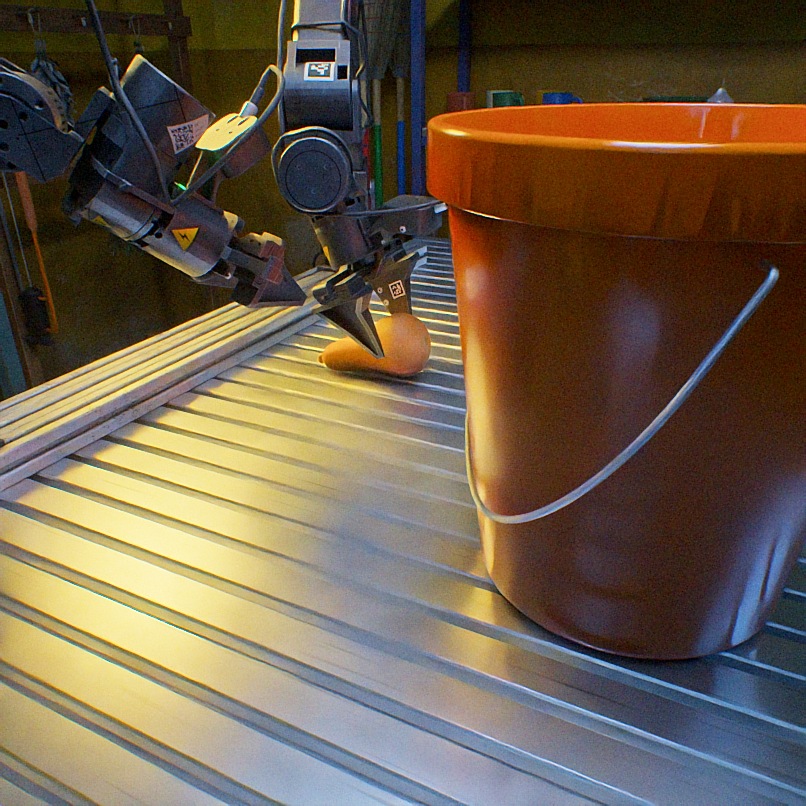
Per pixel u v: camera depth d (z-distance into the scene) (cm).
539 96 200.4
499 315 34.1
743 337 28.7
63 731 36.1
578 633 40.0
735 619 38.3
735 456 31.8
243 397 72.0
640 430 31.9
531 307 32.1
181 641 41.7
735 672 39.0
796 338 28.8
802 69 184.5
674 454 32.0
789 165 24.4
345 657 40.4
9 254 197.7
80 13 202.5
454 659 40.1
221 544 51.4
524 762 34.8
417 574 46.8
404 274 76.2
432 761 34.3
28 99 45.4
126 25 217.5
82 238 267.2
